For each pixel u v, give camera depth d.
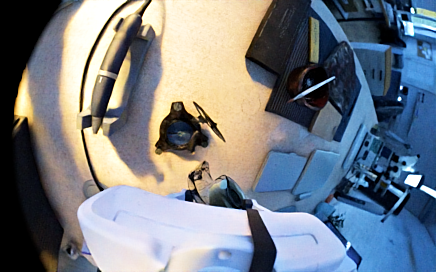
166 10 0.113
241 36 0.194
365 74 1.523
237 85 0.235
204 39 0.169
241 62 0.218
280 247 0.076
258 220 0.093
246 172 0.344
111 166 0.164
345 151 0.699
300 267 0.056
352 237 0.805
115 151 0.162
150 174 0.215
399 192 0.520
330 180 0.760
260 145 0.329
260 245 0.057
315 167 0.518
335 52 0.299
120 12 0.072
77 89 0.084
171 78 0.173
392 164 2.601
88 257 0.106
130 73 0.127
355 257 0.408
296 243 0.082
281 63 0.233
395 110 0.863
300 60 0.273
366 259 0.574
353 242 0.747
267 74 0.255
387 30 2.187
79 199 0.127
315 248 0.073
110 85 0.092
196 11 0.137
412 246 0.669
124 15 0.080
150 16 0.106
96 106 0.086
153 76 0.156
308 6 0.191
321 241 0.082
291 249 0.072
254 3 0.168
